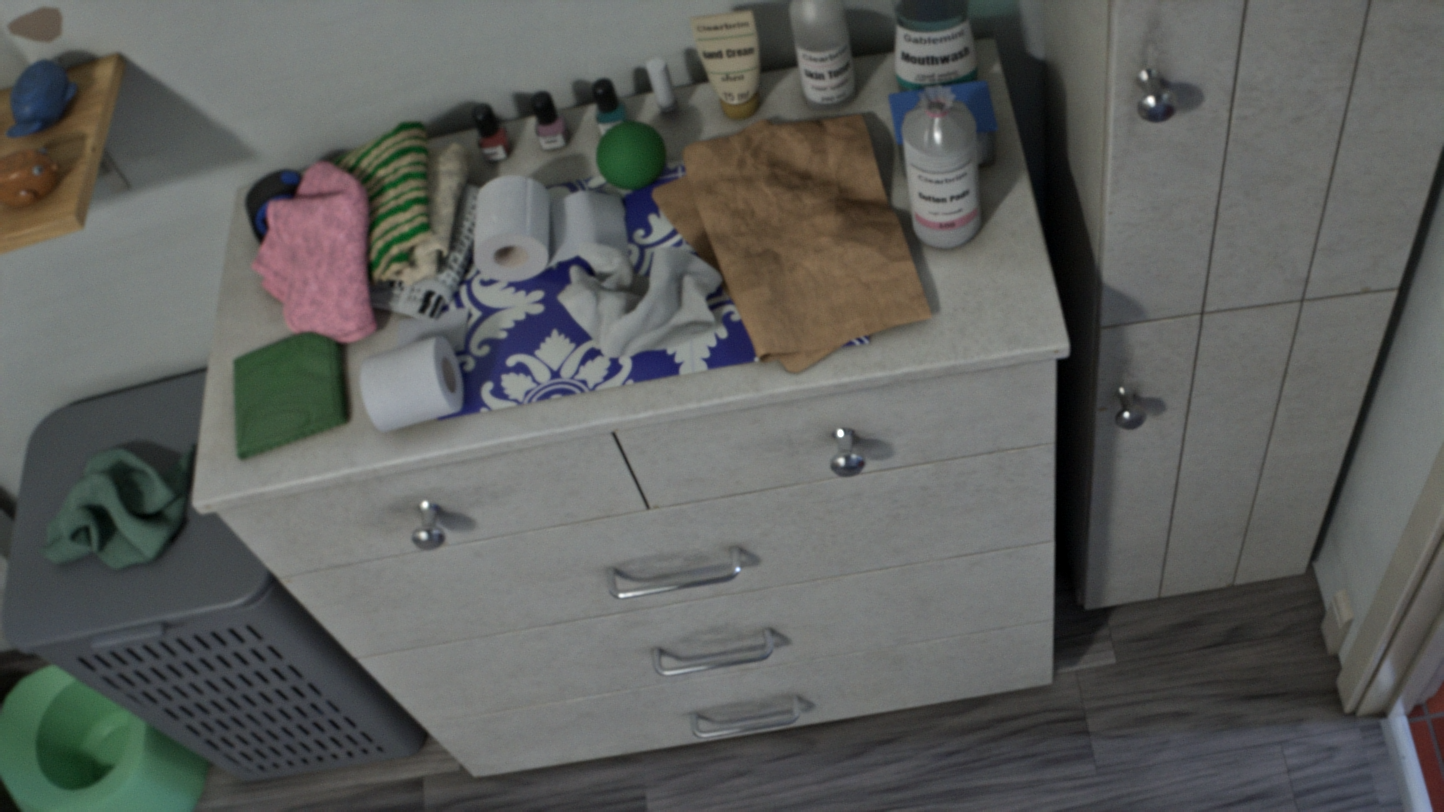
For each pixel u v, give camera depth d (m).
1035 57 1.495
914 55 1.340
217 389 1.279
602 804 1.995
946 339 1.279
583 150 1.384
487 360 1.278
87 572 1.511
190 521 1.535
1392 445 1.686
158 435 1.586
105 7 1.152
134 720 1.918
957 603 1.713
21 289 1.446
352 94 1.342
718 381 1.266
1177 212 1.305
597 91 1.338
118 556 1.509
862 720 2.042
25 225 1.112
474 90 1.380
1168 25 1.093
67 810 1.857
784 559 1.546
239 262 1.344
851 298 1.281
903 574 1.624
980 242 1.324
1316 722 2.031
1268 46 1.129
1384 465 1.729
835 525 1.502
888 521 1.514
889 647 1.790
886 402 1.320
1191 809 1.983
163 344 1.600
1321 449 1.743
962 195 1.258
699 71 1.426
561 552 1.449
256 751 2.025
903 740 2.030
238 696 1.731
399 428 1.254
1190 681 2.060
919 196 1.261
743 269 1.285
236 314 1.316
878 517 1.503
